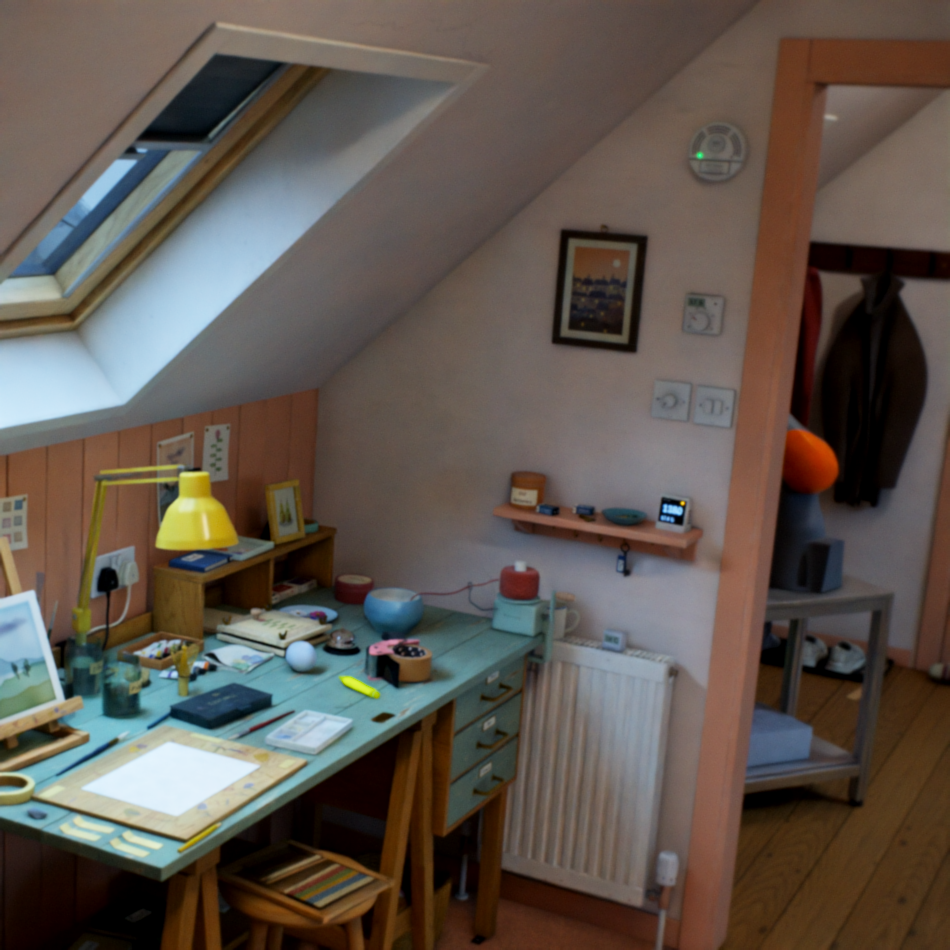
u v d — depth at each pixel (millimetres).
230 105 2963
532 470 4013
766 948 4063
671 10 3239
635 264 3775
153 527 3710
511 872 4242
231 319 3315
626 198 3775
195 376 3519
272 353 3719
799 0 3510
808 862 4573
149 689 3345
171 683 3392
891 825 4859
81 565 3500
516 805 4086
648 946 4041
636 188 3760
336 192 3029
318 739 3100
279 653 3591
